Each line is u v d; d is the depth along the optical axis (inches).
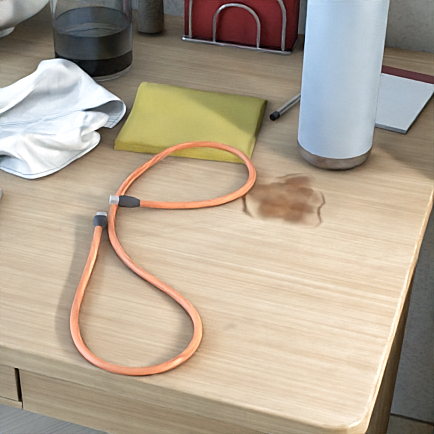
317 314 34.42
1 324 33.85
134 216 39.25
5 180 41.35
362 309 34.66
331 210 39.71
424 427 66.42
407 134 44.78
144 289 35.48
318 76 39.84
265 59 51.03
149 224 38.80
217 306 34.73
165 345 33.04
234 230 38.52
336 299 35.10
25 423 70.40
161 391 31.69
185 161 42.71
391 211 39.68
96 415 35.88
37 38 52.92
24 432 69.69
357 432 30.53
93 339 33.26
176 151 42.96
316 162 41.87
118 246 37.14
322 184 41.29
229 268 36.53
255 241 37.93
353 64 39.09
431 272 60.12
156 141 43.52
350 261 36.93
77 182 41.26
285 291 35.44
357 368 32.21
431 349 63.21
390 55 51.54
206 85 48.59
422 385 65.02
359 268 36.59
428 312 61.76
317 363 32.39
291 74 49.64
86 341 33.18
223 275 36.18
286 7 50.42
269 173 41.96
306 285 35.74
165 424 34.90
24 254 37.13
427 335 62.73
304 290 35.50
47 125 44.33
